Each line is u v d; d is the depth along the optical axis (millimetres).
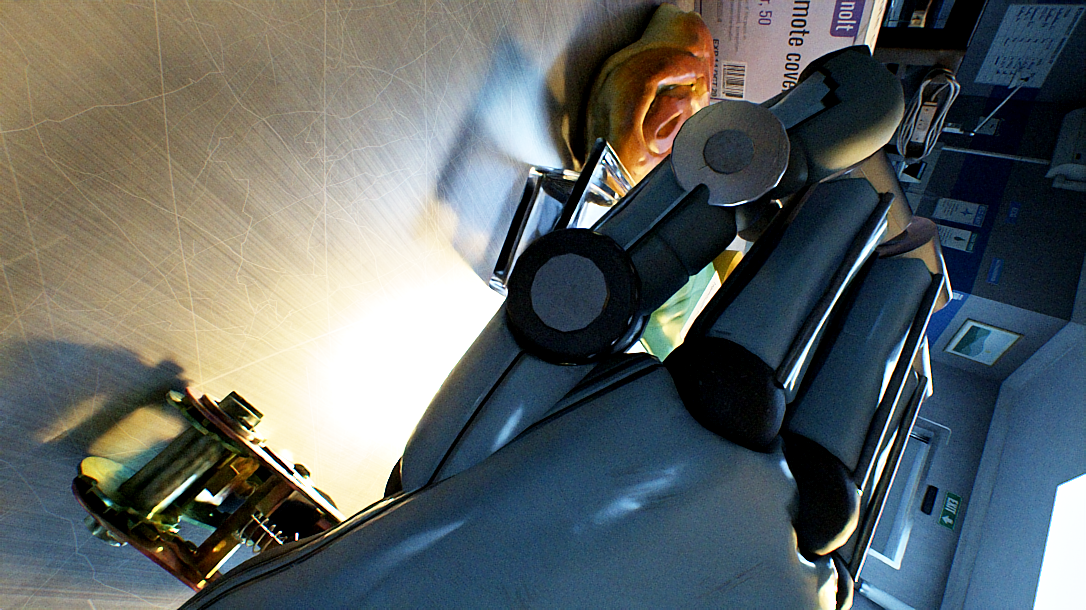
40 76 126
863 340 88
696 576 65
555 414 71
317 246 203
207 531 209
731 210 77
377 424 268
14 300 137
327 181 197
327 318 219
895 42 1058
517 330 80
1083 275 4158
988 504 4311
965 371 5106
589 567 62
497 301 316
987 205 4801
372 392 257
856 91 73
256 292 190
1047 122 5200
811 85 77
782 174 74
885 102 73
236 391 197
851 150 76
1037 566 3194
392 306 247
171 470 160
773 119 75
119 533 144
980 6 995
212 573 158
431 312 271
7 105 123
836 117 73
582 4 282
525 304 80
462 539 66
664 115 311
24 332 141
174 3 142
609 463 63
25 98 125
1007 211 4715
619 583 63
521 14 248
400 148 219
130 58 138
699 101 354
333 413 241
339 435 249
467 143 249
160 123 149
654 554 62
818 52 358
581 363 81
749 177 75
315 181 193
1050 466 3573
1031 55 5124
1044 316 4084
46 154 132
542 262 80
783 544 67
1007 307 4223
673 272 79
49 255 139
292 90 175
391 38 198
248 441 168
